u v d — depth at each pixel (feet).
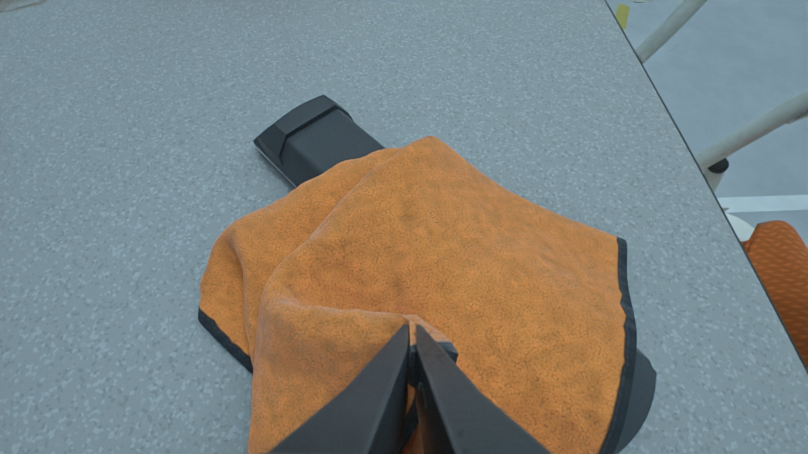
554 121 0.837
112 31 0.999
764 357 0.587
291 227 0.605
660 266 0.665
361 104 0.861
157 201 0.730
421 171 0.601
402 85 0.892
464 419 0.248
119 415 0.545
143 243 0.684
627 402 0.453
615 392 0.458
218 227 0.701
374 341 0.418
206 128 0.824
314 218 0.612
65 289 0.640
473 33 0.993
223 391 0.563
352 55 0.946
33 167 0.771
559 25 1.013
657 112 0.853
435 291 0.519
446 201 0.587
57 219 0.709
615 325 0.509
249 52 0.952
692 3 1.627
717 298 0.635
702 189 0.747
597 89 0.889
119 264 0.664
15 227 0.700
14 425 0.537
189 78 0.904
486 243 0.565
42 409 0.548
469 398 0.270
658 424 0.541
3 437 0.529
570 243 0.628
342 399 0.269
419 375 0.338
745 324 0.613
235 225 0.612
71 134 0.816
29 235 0.692
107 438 0.530
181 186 0.747
